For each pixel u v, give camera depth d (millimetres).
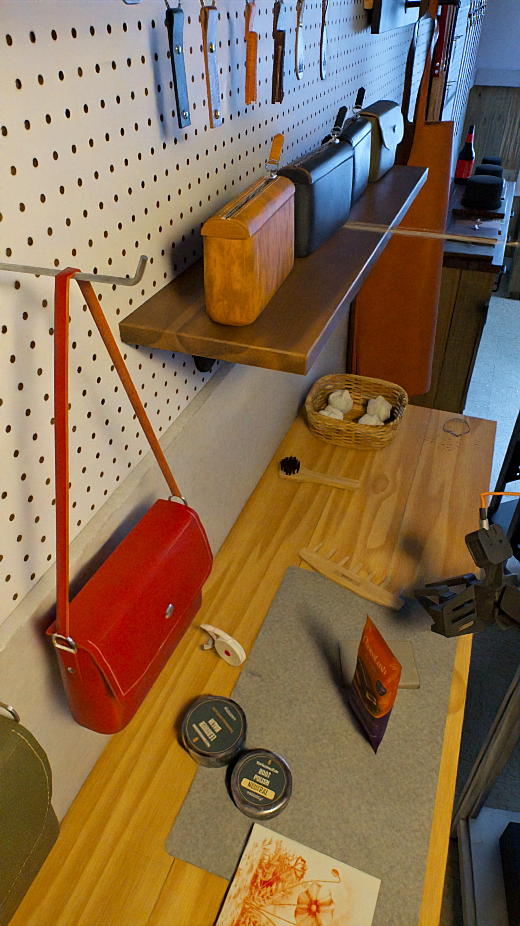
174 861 698
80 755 741
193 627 950
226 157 766
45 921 653
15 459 509
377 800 745
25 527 542
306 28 946
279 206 615
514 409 3106
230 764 780
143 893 673
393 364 1888
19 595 555
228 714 799
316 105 1059
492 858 1386
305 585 1010
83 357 569
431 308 1772
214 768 776
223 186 776
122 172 564
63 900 668
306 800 745
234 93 748
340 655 892
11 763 414
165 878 684
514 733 1204
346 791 754
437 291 1755
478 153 4205
